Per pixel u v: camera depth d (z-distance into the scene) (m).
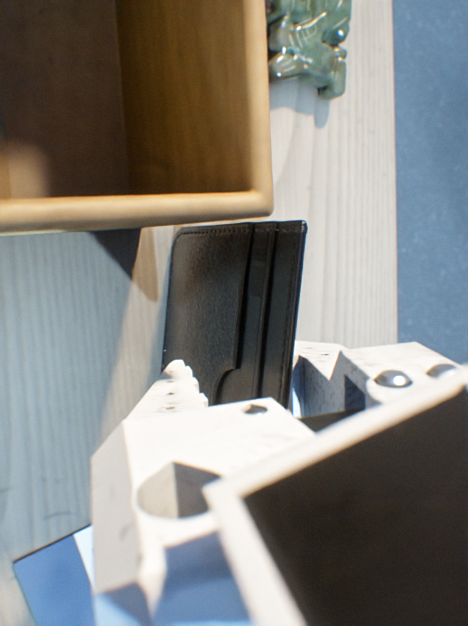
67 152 0.161
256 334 0.133
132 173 0.168
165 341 0.186
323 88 0.202
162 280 0.186
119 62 0.165
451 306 1.396
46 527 0.176
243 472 0.051
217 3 0.106
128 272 0.180
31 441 0.171
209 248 0.158
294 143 0.204
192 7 0.117
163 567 0.054
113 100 0.166
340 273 0.222
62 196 0.162
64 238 0.169
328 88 0.200
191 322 0.166
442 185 1.332
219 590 0.054
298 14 0.188
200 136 0.121
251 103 0.101
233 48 0.103
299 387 0.147
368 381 0.090
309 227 0.212
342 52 0.198
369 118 0.220
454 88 1.315
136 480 0.070
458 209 1.368
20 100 0.154
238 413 0.089
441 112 1.303
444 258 1.364
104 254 0.175
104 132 0.166
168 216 0.095
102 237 0.174
